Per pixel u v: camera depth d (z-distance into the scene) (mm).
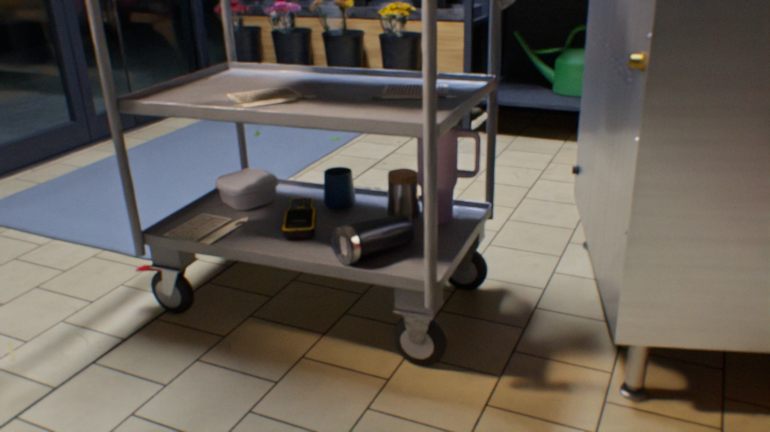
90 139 3222
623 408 1378
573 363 1523
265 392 1462
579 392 1429
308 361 1561
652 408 1375
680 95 1123
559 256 2006
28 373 1549
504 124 3309
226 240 1654
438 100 1507
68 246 2174
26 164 2919
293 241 1637
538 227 2198
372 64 3456
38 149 2962
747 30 1068
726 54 1087
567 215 2279
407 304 1456
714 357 1526
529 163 2773
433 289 1373
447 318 1712
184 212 1815
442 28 3230
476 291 1832
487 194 1766
